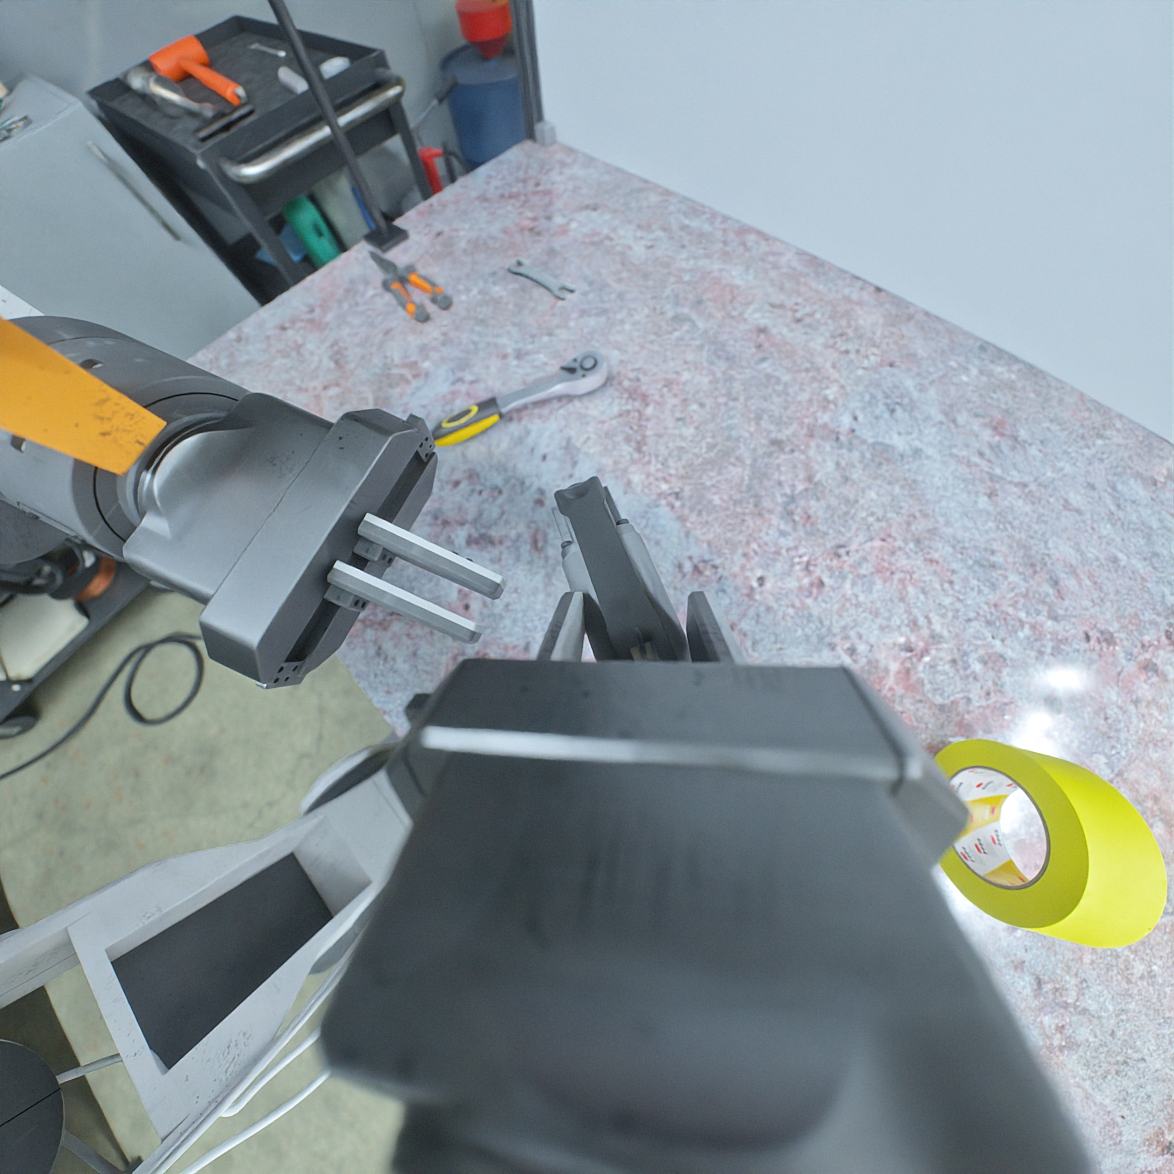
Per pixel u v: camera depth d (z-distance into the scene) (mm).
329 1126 777
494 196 637
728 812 54
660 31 466
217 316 895
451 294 558
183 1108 179
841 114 412
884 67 364
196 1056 195
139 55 779
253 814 1003
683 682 76
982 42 311
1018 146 341
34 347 90
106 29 723
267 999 230
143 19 750
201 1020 228
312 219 949
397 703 367
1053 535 379
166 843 990
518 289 552
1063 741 317
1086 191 330
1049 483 398
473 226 612
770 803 55
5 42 641
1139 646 337
